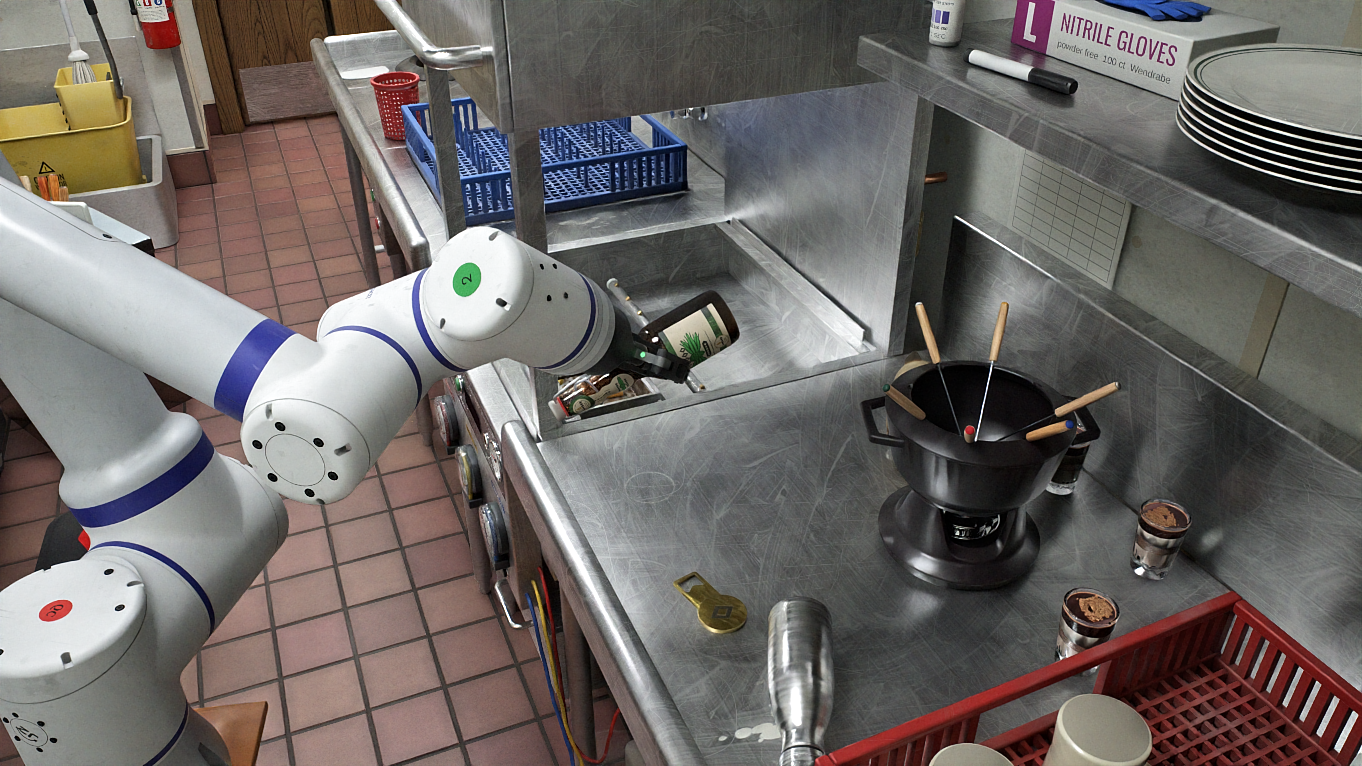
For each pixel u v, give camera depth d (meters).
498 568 1.701
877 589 1.231
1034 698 1.095
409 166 2.366
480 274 0.883
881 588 1.232
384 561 2.547
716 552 1.285
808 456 1.450
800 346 1.925
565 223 2.104
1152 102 1.008
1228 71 0.898
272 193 4.481
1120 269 1.368
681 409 1.547
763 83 1.341
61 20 4.052
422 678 2.240
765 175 1.927
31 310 0.835
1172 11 1.043
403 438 2.976
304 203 4.390
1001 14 1.472
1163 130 0.940
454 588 2.470
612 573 1.254
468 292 0.884
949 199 1.676
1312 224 0.769
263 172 4.685
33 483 2.801
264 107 5.172
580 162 2.117
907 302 1.628
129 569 1.073
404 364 0.896
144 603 1.041
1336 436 1.094
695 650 1.151
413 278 0.939
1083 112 0.982
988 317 1.545
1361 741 0.977
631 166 2.169
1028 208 1.486
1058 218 1.434
